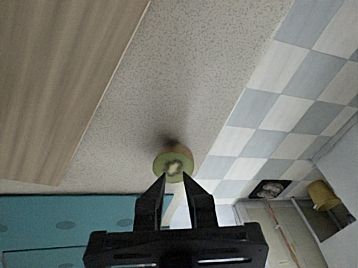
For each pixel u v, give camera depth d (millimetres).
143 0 192
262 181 2302
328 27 1304
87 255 193
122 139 311
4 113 236
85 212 404
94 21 195
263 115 1690
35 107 239
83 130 271
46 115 248
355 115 1879
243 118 1670
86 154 317
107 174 354
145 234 210
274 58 1375
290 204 2721
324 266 2292
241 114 1639
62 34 197
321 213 2785
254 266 211
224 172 2095
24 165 290
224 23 231
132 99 271
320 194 2453
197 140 341
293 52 1372
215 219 220
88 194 377
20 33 190
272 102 1618
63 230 431
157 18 216
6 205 350
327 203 2572
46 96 233
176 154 302
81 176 346
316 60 1445
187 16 220
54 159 293
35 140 267
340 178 1999
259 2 224
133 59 239
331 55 1442
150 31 223
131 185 385
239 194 2432
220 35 239
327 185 2526
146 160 350
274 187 2363
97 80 232
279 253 2246
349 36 1372
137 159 344
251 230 211
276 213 2581
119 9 193
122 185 380
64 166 305
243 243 195
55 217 397
